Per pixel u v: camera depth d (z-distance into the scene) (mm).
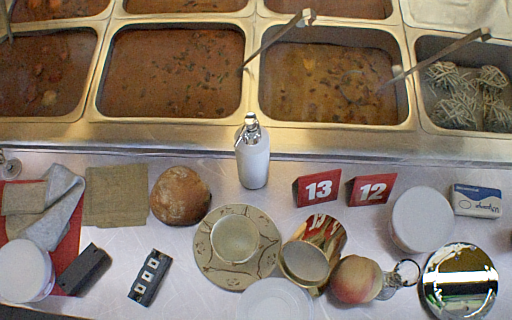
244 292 617
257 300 614
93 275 681
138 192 734
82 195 735
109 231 711
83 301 663
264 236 690
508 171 744
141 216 718
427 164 752
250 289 620
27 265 631
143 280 653
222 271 671
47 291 652
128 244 702
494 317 638
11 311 1447
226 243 684
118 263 689
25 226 671
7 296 609
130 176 746
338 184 689
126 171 748
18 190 728
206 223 695
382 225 710
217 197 734
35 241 670
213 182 745
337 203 727
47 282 640
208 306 662
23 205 714
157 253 683
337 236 623
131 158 764
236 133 618
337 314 653
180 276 681
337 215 718
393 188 735
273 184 742
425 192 675
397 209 664
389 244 696
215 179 747
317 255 682
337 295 618
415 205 667
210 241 624
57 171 721
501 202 697
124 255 695
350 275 603
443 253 670
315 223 632
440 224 653
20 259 635
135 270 685
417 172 746
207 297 668
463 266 660
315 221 638
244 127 556
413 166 751
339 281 610
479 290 642
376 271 612
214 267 672
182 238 706
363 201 709
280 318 603
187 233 710
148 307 661
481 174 742
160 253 690
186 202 674
